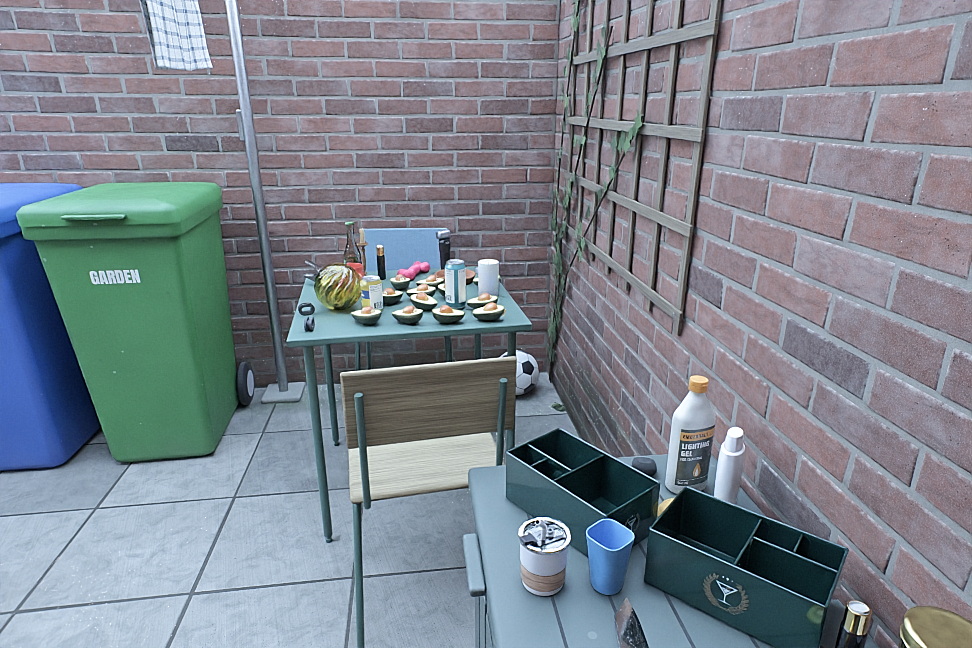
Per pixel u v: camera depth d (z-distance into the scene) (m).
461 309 1.935
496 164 2.819
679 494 1.042
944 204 0.781
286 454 2.474
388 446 1.677
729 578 0.893
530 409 2.832
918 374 0.833
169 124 2.598
